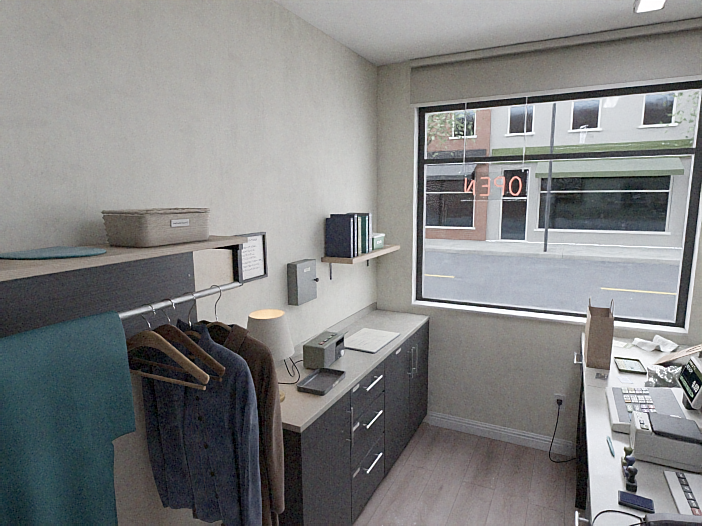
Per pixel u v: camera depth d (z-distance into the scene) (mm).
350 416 2194
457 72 3003
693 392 1652
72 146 1335
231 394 1390
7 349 954
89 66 1365
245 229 2069
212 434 1460
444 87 3056
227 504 1461
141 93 1533
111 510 1183
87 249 1219
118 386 1178
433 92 3094
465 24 2471
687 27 2414
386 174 3362
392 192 3362
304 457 1814
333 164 2780
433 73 3075
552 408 3079
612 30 2566
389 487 2754
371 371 2397
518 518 2483
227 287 1577
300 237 2495
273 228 2263
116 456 1537
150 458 1603
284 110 2282
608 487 1382
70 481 1087
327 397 2007
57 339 1042
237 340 1496
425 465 2973
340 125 2829
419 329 3144
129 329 1533
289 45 2284
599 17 2387
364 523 2455
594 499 1329
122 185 1491
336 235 2682
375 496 2673
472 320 3237
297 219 2456
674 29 2441
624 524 1228
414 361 3086
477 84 2958
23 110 1211
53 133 1284
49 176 1282
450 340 3334
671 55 2484
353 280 3150
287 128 2316
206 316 1880
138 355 1572
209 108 1819
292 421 1798
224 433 1452
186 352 1466
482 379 3270
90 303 1401
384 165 3358
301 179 2466
